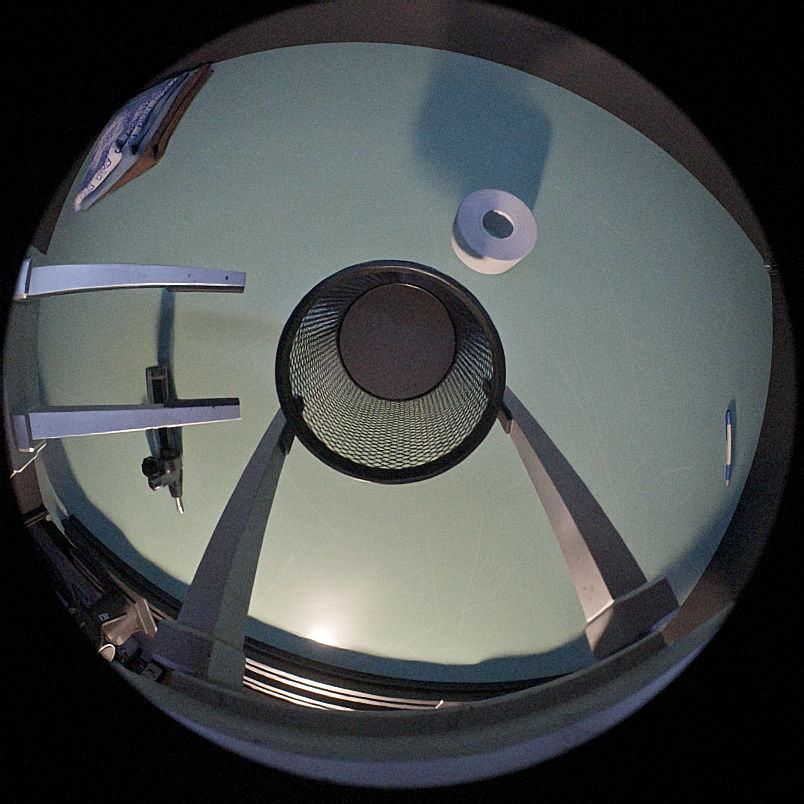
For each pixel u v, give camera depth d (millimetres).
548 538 270
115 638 183
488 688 288
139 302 251
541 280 243
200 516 276
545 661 298
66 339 258
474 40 175
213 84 212
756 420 249
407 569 276
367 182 236
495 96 217
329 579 280
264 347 254
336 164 233
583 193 230
